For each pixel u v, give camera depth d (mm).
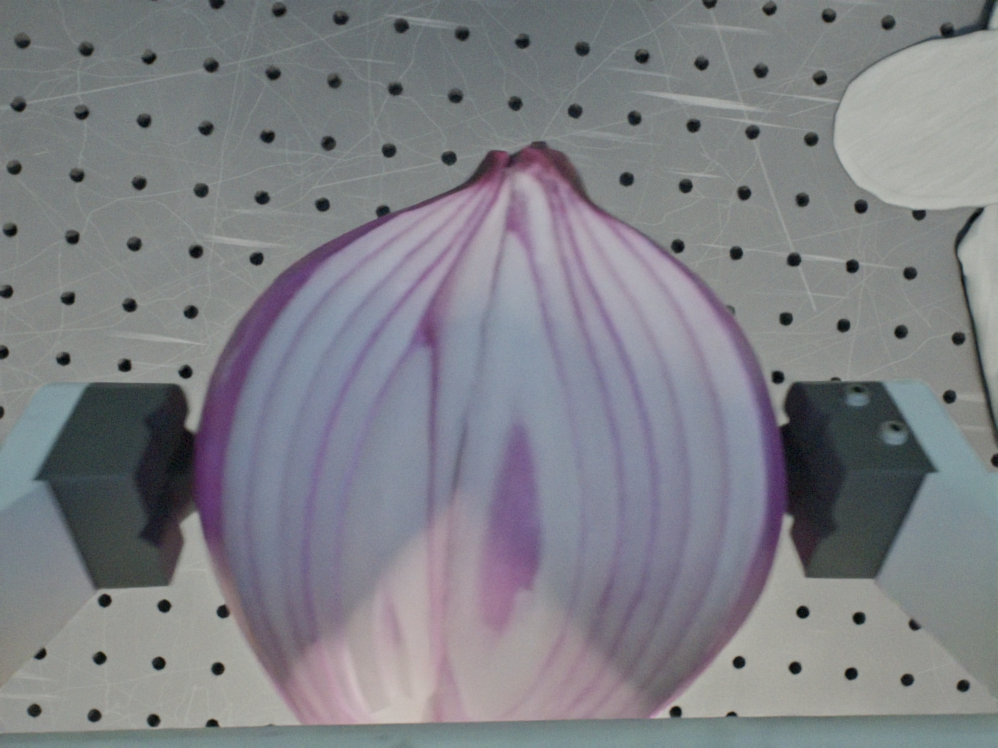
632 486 91
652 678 88
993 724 56
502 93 346
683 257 353
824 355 358
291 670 88
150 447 88
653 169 350
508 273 102
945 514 85
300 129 345
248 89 343
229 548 82
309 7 341
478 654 98
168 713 361
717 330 88
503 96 346
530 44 345
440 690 101
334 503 90
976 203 345
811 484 97
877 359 359
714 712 369
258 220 347
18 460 84
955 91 345
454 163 348
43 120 341
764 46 348
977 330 352
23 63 339
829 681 369
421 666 100
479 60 345
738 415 86
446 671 101
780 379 363
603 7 345
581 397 95
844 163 351
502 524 98
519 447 99
